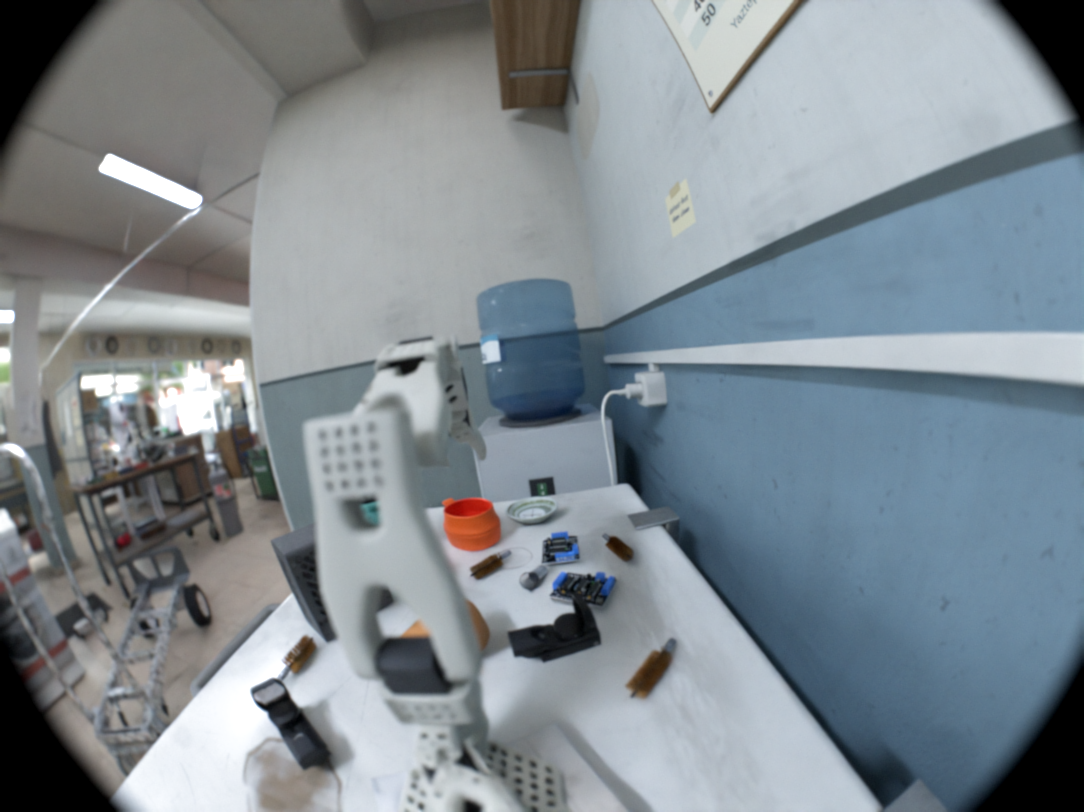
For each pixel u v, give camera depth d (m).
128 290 1.757
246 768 0.073
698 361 0.490
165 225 1.722
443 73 1.056
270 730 0.125
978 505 0.086
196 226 2.081
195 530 2.069
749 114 0.243
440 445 0.167
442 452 0.167
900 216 0.129
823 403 0.256
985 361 0.080
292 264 1.114
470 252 1.154
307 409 1.174
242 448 4.230
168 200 1.454
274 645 0.240
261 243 1.091
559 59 0.785
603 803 0.098
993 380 0.079
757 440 0.378
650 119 0.466
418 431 0.163
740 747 0.122
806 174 0.207
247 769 0.072
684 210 0.457
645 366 0.797
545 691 0.220
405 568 0.127
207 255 2.735
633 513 0.543
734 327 0.400
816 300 0.245
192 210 1.812
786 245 0.267
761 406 0.364
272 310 1.126
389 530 0.128
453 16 1.004
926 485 0.136
